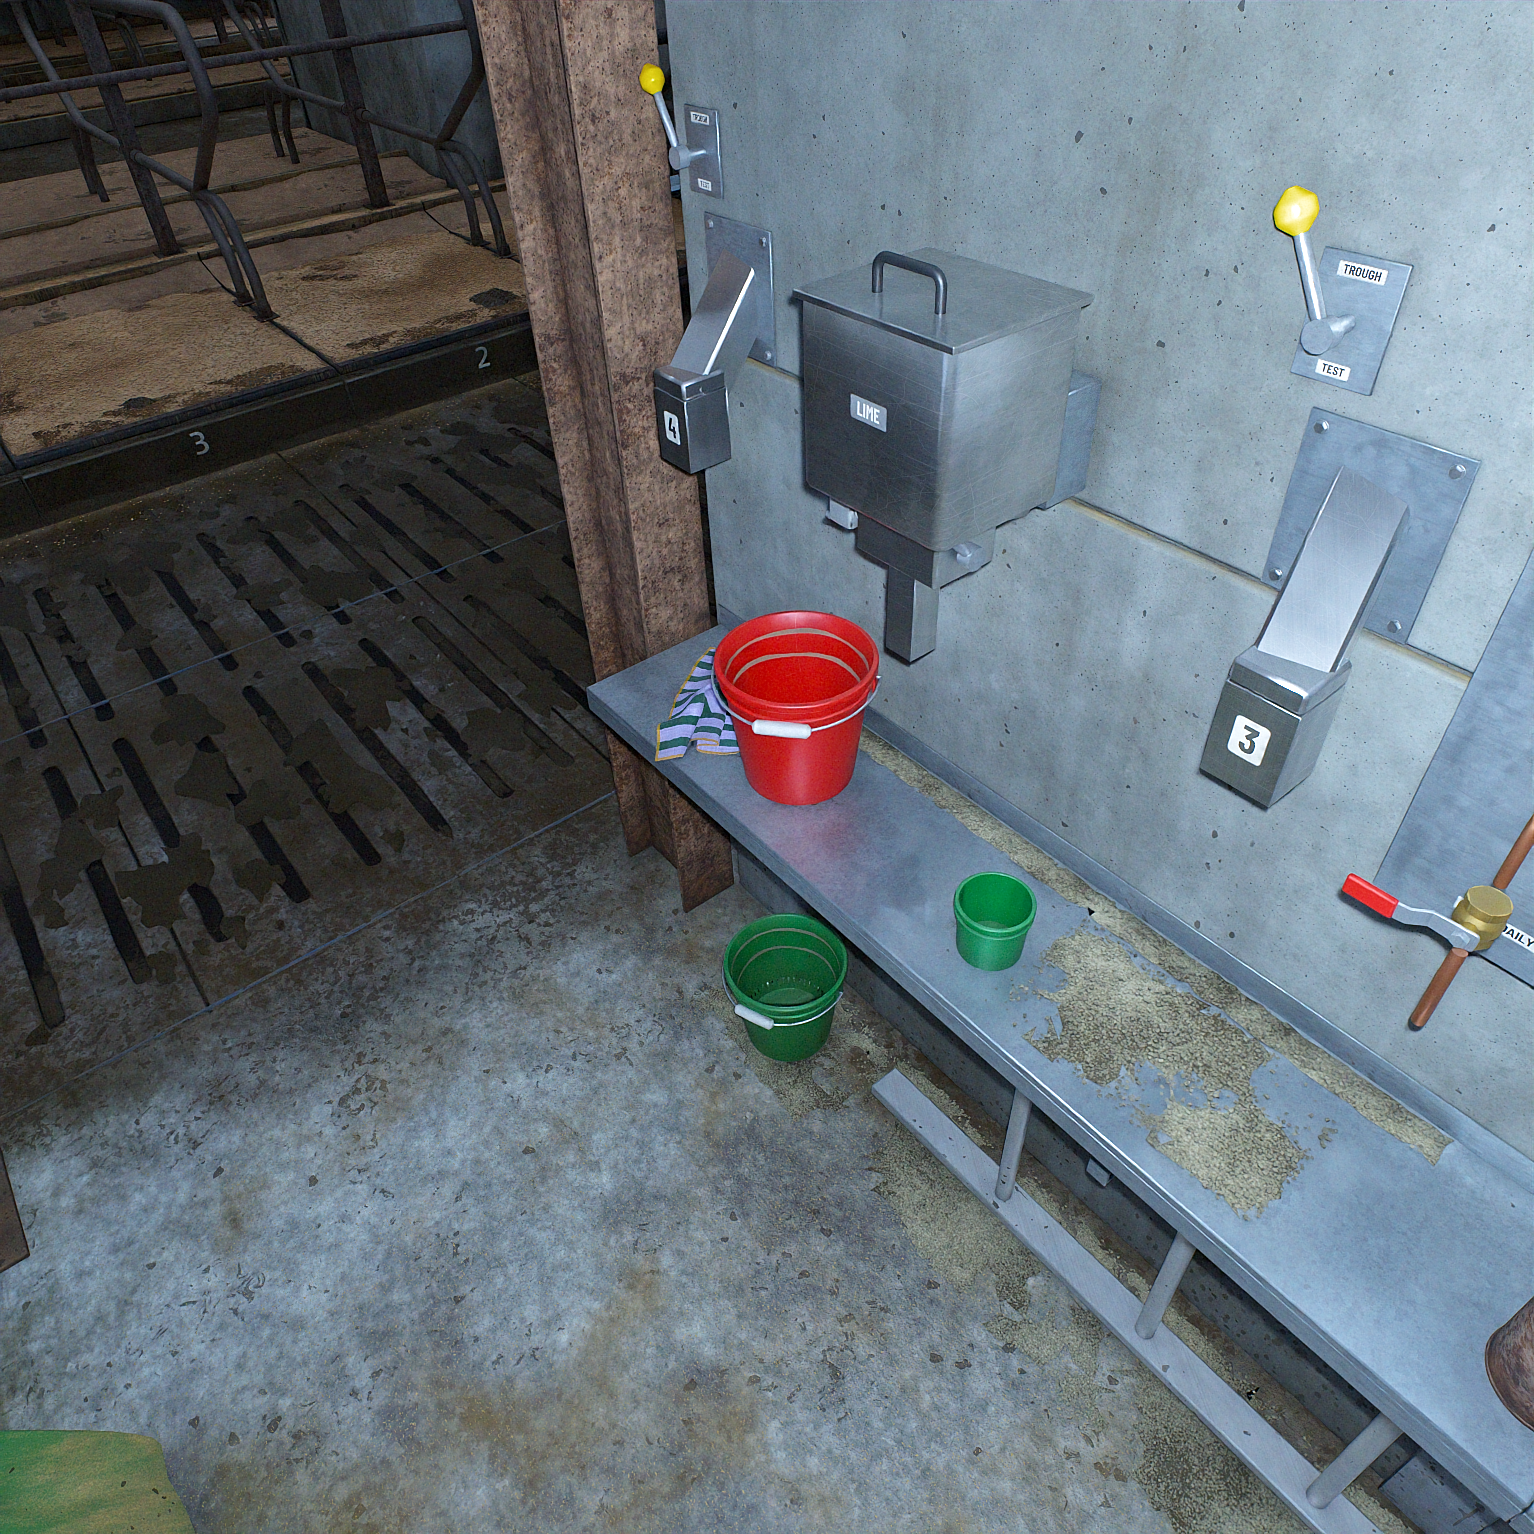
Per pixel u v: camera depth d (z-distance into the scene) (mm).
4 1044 2150
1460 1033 1070
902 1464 1539
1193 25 851
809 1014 1910
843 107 1170
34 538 3737
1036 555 1239
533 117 1516
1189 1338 1646
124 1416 1629
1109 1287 1662
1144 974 1304
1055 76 962
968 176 1082
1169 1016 1259
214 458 4063
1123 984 1295
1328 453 914
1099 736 1289
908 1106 1908
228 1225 1849
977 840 1487
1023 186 1038
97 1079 2080
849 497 1082
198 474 4041
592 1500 1522
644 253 1489
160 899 2423
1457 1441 925
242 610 3325
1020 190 1042
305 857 2509
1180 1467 1519
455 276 5005
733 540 1754
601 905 2359
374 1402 1630
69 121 6179
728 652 1518
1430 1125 1141
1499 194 742
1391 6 743
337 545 3618
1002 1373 1623
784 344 1430
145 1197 1893
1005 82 1003
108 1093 2055
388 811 2614
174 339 4545
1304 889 1146
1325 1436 1541
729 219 1401
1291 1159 1121
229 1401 1639
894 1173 1866
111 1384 1663
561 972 2227
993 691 1407
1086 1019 1260
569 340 1723
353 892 2420
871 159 1172
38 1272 1800
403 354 4357
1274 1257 1049
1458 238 773
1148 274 976
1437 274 794
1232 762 956
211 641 3218
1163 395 1019
